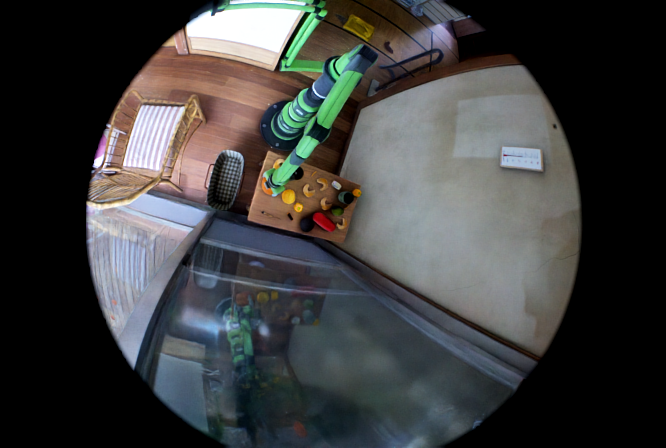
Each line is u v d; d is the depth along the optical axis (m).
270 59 1.121
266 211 1.032
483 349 0.432
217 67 1.057
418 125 0.992
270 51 1.002
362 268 1.117
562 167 0.291
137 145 0.667
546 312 0.284
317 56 1.403
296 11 0.581
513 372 0.266
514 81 0.424
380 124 1.324
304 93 0.894
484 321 0.491
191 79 0.982
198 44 0.783
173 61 0.811
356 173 1.456
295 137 1.446
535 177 0.411
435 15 1.694
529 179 0.435
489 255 0.553
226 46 0.898
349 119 1.684
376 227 1.136
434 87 0.901
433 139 0.884
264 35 0.807
